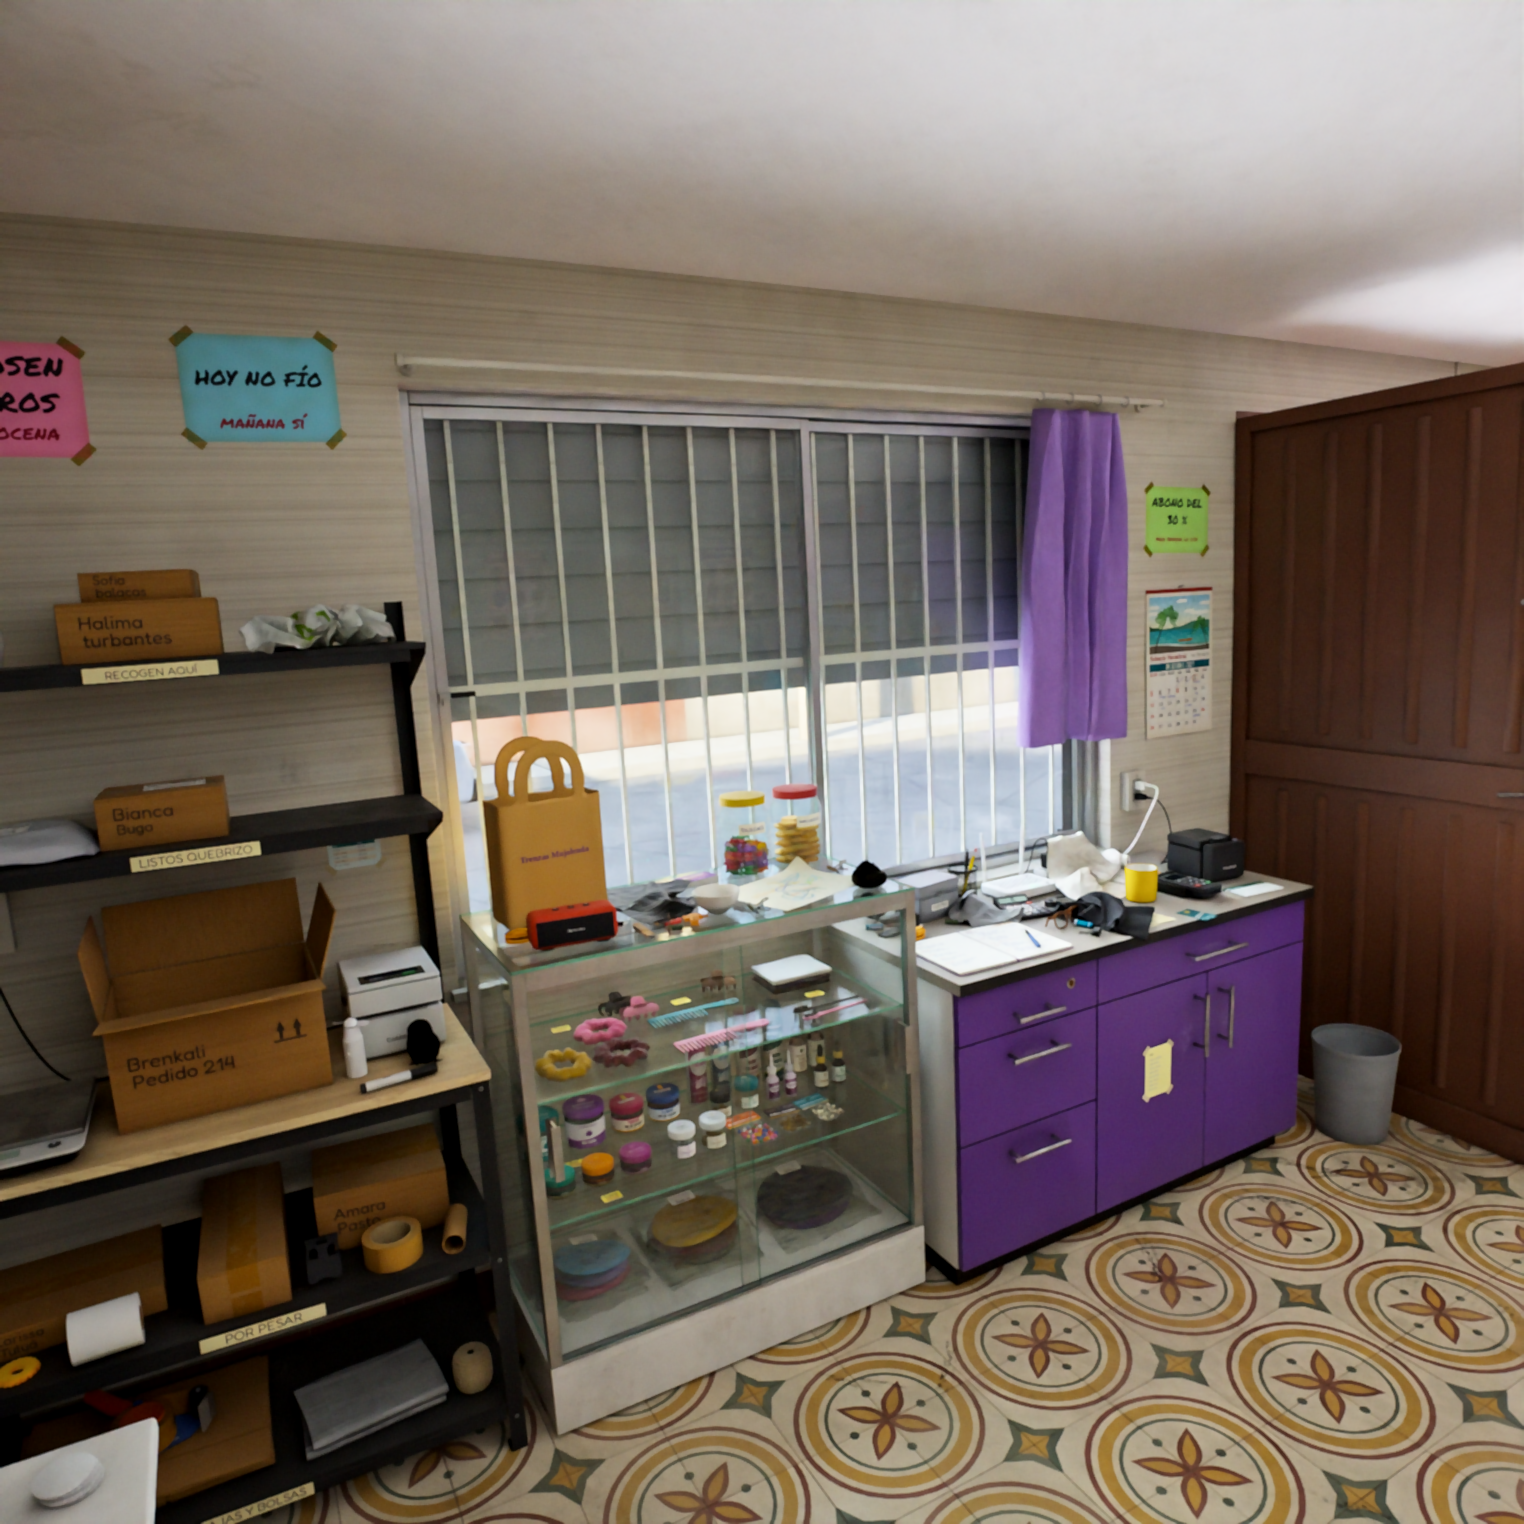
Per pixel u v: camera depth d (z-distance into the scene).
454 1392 2.027
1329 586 3.058
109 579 1.721
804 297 2.512
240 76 1.387
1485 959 2.794
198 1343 1.717
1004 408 2.833
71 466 1.862
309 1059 1.841
